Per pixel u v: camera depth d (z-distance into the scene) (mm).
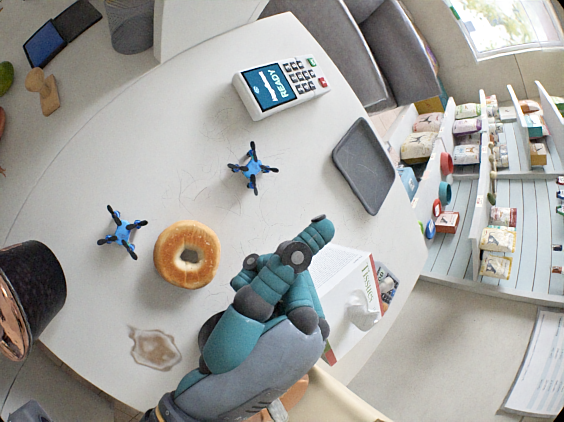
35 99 135
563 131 295
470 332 546
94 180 204
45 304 115
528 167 643
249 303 100
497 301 527
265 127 312
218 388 82
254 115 286
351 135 390
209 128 274
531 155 601
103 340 200
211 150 277
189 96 257
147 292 239
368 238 427
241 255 301
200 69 260
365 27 809
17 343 50
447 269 842
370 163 417
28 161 144
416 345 700
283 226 331
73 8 121
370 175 417
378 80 510
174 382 247
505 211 640
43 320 104
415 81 829
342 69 578
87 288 197
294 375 97
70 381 518
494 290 540
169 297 253
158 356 239
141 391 217
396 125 1577
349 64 548
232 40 278
